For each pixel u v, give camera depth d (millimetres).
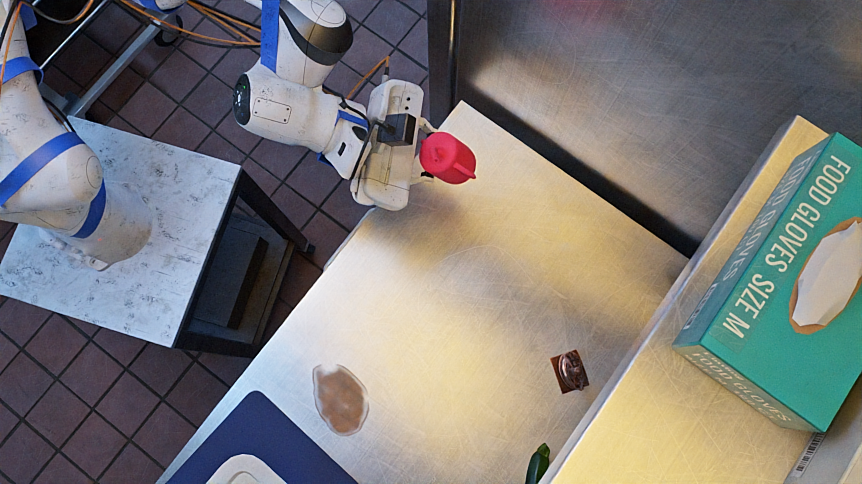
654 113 919
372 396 1153
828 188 583
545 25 910
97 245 1212
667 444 602
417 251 1209
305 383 1157
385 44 2281
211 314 1757
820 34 622
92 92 2039
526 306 1190
